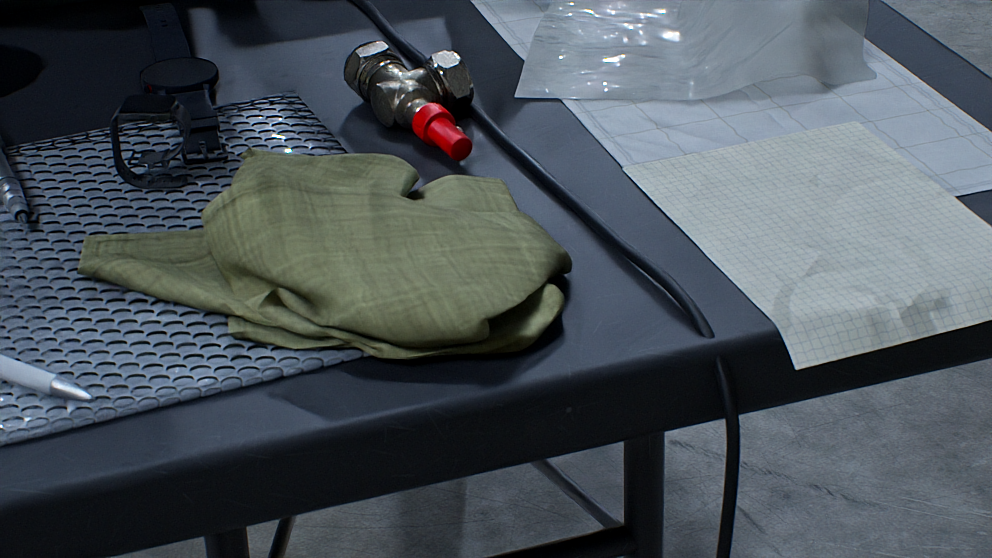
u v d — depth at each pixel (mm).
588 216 1110
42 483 920
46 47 1347
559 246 1062
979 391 2183
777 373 1022
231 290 1050
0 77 1307
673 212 1122
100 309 1052
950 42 2974
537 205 1136
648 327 1021
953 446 2096
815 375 1031
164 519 941
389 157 1143
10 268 1092
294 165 1138
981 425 2127
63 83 1297
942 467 2065
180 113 1140
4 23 1384
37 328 1037
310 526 2010
